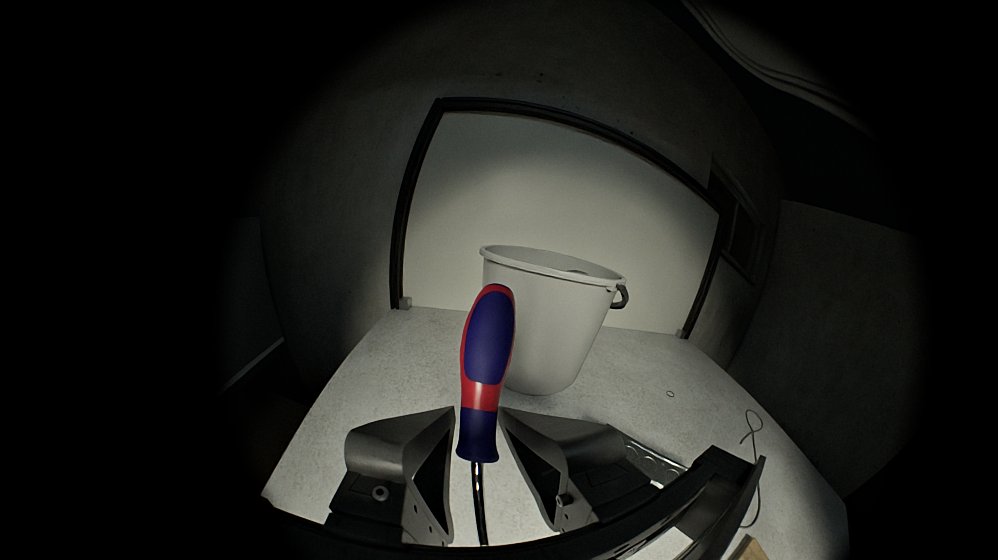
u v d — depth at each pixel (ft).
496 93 0.863
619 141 1.438
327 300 1.166
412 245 1.447
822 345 2.097
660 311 2.816
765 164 2.028
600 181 1.718
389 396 0.769
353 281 1.333
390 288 1.440
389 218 1.260
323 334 1.272
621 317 2.652
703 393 1.714
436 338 1.425
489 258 0.855
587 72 0.856
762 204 2.668
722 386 1.935
